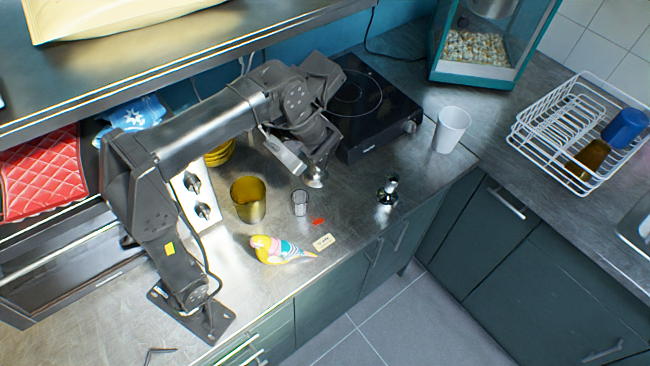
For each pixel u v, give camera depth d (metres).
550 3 1.016
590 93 1.296
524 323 1.339
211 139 0.492
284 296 0.822
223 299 0.810
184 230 0.838
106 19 0.555
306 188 0.994
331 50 1.326
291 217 0.939
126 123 0.705
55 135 0.680
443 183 1.029
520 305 1.312
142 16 0.578
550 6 1.023
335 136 0.690
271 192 0.980
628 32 1.173
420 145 1.106
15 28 0.578
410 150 1.093
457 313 1.731
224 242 0.889
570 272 1.072
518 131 1.128
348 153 1.000
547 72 1.352
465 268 1.468
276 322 1.037
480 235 1.308
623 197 1.035
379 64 1.322
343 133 1.028
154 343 0.751
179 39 0.583
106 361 0.726
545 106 1.241
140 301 0.797
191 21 0.613
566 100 1.245
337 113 1.072
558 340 1.241
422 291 1.783
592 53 1.284
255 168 1.023
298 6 0.657
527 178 1.056
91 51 0.554
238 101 0.506
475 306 1.536
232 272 0.847
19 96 0.492
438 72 1.236
